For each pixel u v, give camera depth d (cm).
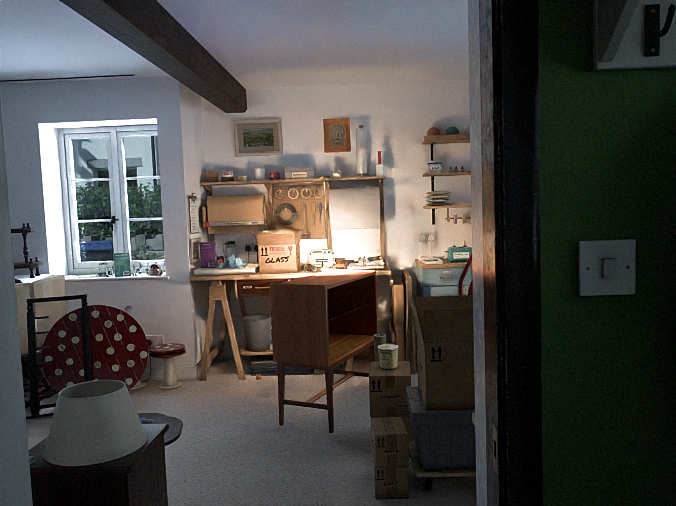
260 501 287.9
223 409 422.7
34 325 424.6
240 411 417.2
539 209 92.4
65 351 437.6
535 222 92.2
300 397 443.2
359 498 287.4
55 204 510.4
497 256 93.9
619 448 95.6
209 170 550.2
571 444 95.9
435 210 545.1
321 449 347.0
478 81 102.5
